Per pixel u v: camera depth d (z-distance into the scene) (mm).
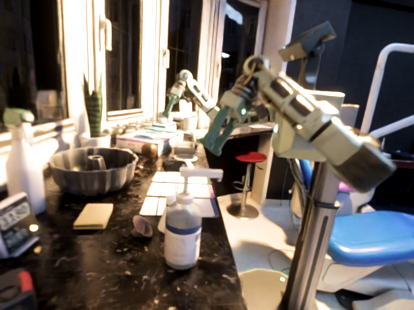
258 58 520
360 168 415
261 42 2719
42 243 451
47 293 343
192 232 398
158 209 619
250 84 518
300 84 919
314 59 890
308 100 470
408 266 1637
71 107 1003
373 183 418
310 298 1082
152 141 1127
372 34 2830
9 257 406
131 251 453
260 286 1317
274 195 2868
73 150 776
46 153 814
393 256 1323
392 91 3039
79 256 426
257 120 1191
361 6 2737
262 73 514
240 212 2628
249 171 2573
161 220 533
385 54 1751
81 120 1077
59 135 916
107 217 549
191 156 1137
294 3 2314
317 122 450
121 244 471
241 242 2131
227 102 511
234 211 2652
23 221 433
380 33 2833
